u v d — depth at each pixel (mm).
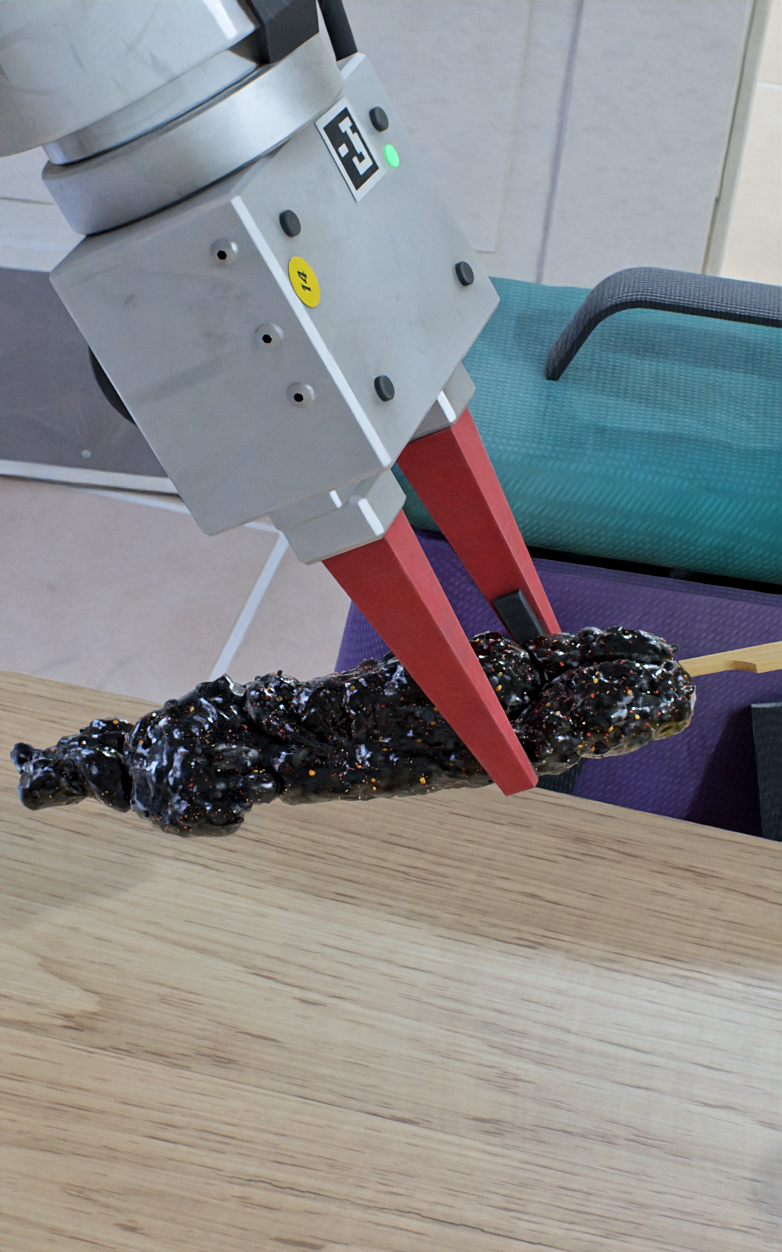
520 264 2251
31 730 972
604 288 995
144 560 2331
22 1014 868
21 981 879
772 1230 829
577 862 945
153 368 671
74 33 640
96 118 648
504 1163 839
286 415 667
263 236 649
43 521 2360
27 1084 846
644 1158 846
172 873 923
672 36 2126
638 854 951
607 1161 844
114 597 2289
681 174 2190
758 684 997
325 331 659
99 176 665
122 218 668
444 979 897
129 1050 861
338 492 677
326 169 683
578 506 966
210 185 661
